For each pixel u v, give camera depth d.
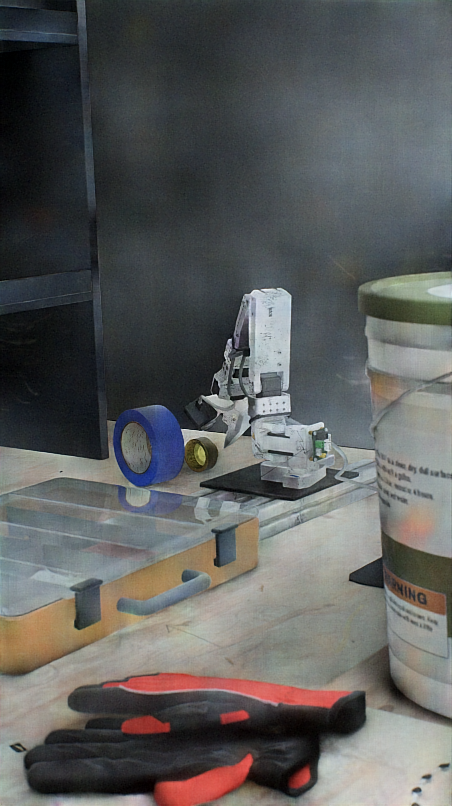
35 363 2.269
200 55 2.293
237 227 2.308
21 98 2.187
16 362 2.296
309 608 1.464
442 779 1.057
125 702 1.117
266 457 1.864
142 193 2.418
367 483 1.929
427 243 2.100
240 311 1.865
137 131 2.401
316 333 2.249
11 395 2.316
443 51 2.030
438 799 1.025
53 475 2.124
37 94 2.165
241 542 1.576
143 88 2.377
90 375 2.200
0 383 2.328
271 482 1.833
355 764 1.089
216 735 1.094
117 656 1.344
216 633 1.397
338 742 1.130
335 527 1.773
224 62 2.266
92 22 2.420
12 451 2.311
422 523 1.147
